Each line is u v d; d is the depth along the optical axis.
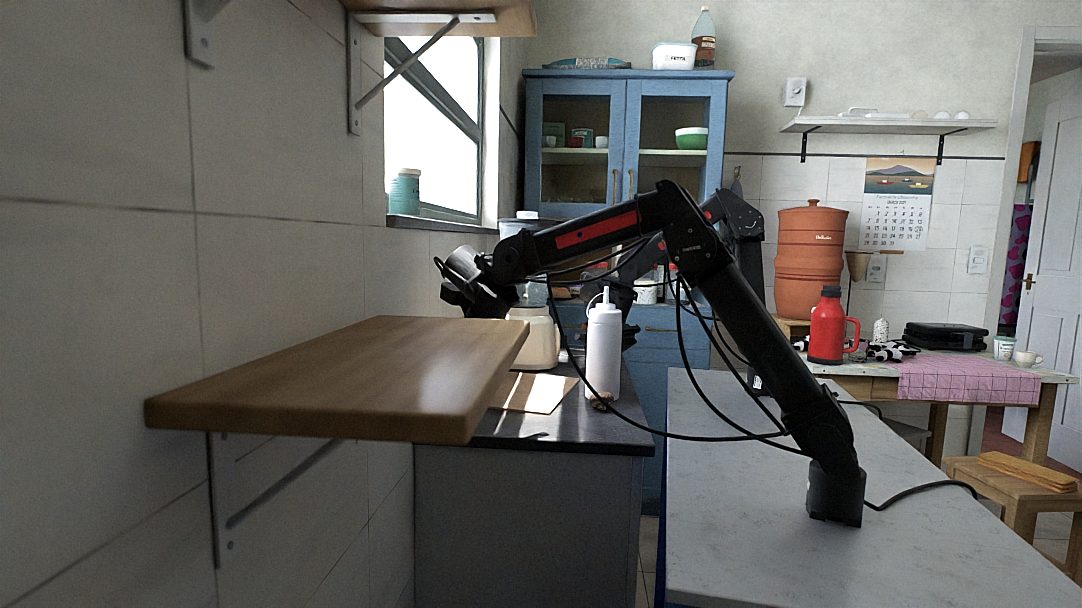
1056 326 3.122
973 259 2.438
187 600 0.389
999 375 1.848
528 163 2.146
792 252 2.245
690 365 2.214
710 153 2.095
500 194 1.796
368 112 0.684
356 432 0.332
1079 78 4.021
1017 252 3.452
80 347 0.298
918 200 2.422
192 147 0.378
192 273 0.383
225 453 0.417
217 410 0.337
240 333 0.440
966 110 2.368
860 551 0.566
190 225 0.379
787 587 0.504
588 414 1.022
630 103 2.091
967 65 2.344
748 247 1.103
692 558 0.547
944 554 0.564
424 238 0.947
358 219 0.665
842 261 2.226
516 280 0.797
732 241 1.099
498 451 0.912
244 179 0.438
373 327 0.630
